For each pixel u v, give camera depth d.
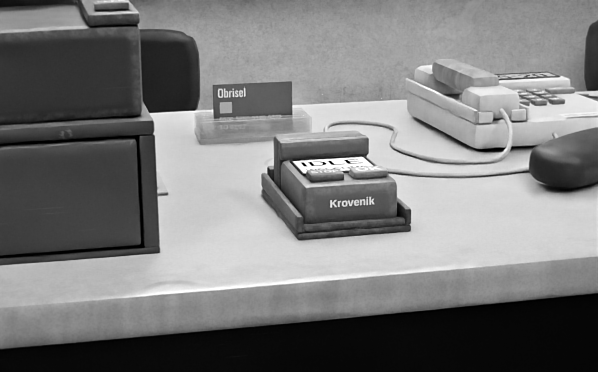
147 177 0.915
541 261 0.917
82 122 0.896
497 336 1.610
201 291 0.856
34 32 0.875
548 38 3.285
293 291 0.873
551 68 3.312
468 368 1.613
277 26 3.091
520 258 0.921
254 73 3.111
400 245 0.953
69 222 0.908
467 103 1.263
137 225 0.922
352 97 3.194
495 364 1.621
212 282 0.871
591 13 3.296
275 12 3.080
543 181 1.100
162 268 0.901
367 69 3.183
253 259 0.921
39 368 1.464
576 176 1.089
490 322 1.602
